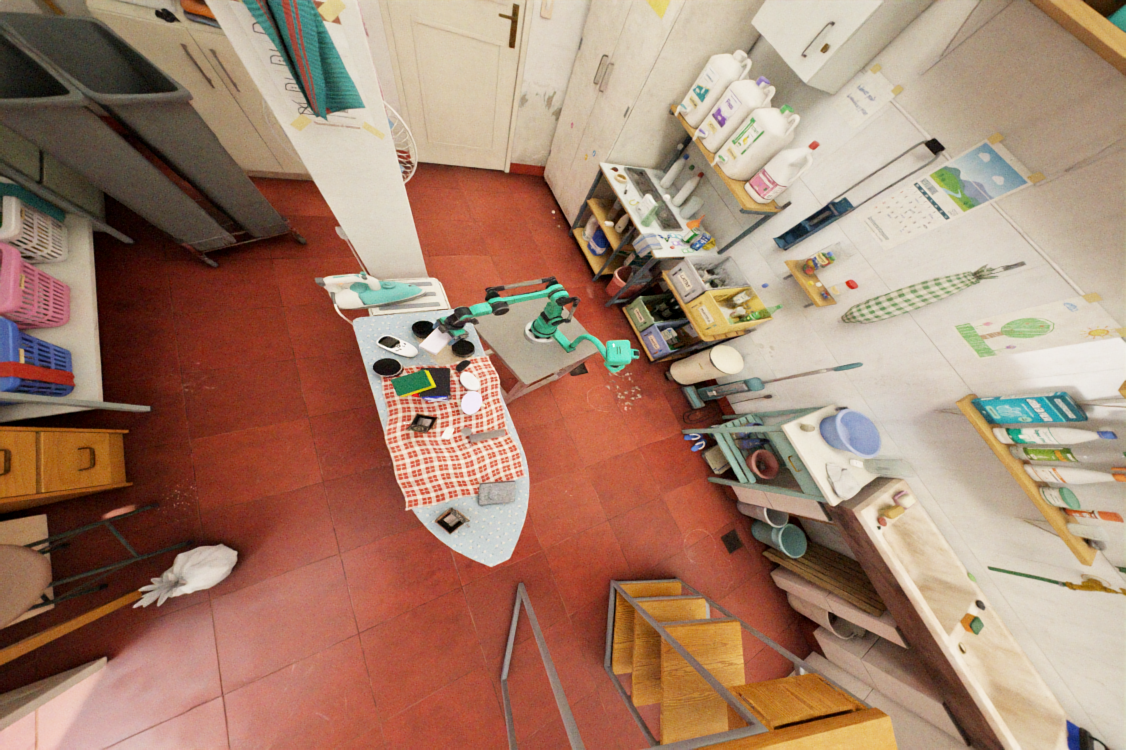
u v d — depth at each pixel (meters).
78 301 1.225
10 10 1.232
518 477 0.918
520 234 2.410
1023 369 1.089
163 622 1.107
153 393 1.336
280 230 1.661
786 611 1.926
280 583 1.242
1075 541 1.029
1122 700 1.129
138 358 1.365
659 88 1.558
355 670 1.218
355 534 1.379
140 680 1.044
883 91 1.168
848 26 1.052
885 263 1.315
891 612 1.404
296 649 1.188
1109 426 0.979
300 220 1.859
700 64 1.492
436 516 0.813
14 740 0.929
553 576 1.575
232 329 1.525
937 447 1.357
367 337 0.931
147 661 1.064
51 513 1.118
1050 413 1.018
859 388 1.545
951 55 1.019
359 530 1.389
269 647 1.167
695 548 1.887
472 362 1.009
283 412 1.464
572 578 1.599
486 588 1.462
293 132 0.577
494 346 1.167
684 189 1.883
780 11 1.193
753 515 1.971
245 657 1.139
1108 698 1.157
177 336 1.441
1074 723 1.254
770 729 0.804
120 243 1.508
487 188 2.484
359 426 1.545
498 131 2.269
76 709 0.983
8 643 0.989
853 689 1.617
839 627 1.799
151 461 1.254
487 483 0.863
